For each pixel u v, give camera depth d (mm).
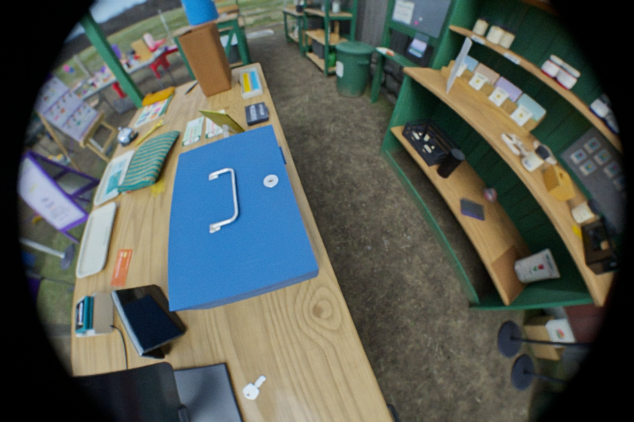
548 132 579
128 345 203
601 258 266
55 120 805
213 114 356
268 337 238
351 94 2122
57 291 866
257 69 704
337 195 1415
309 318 254
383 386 785
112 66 416
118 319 223
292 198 257
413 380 788
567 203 447
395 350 887
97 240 297
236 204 245
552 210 431
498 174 954
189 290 191
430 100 1185
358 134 1786
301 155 1633
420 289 1063
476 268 1107
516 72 616
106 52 364
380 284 1090
